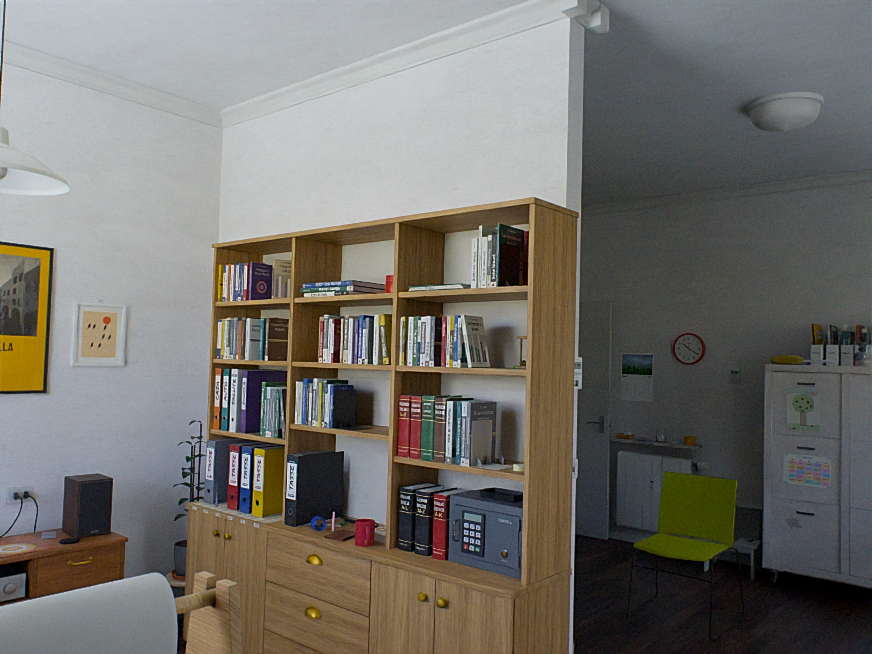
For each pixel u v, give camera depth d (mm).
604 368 6367
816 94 3802
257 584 3302
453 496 2770
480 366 2753
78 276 3740
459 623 2549
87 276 3776
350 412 3280
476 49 3156
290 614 3142
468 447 2701
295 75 3754
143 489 4004
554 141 2875
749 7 2916
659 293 6212
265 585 3268
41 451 3597
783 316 5560
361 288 3230
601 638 4037
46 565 3190
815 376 4962
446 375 3145
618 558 5715
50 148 3638
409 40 3304
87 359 3767
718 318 5878
